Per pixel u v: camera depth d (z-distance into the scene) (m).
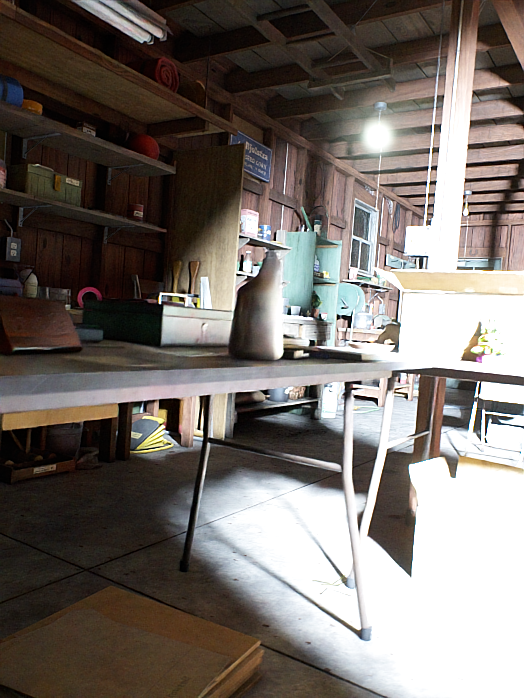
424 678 1.414
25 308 0.830
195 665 1.246
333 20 2.964
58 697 1.110
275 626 1.604
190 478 3.015
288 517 2.520
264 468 3.338
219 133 4.813
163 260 4.322
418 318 1.854
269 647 1.501
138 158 3.539
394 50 4.017
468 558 1.854
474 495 1.811
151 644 1.312
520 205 8.132
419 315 1.853
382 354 1.391
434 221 2.479
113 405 1.696
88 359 0.788
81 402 0.730
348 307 6.120
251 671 1.345
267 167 5.260
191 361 0.916
